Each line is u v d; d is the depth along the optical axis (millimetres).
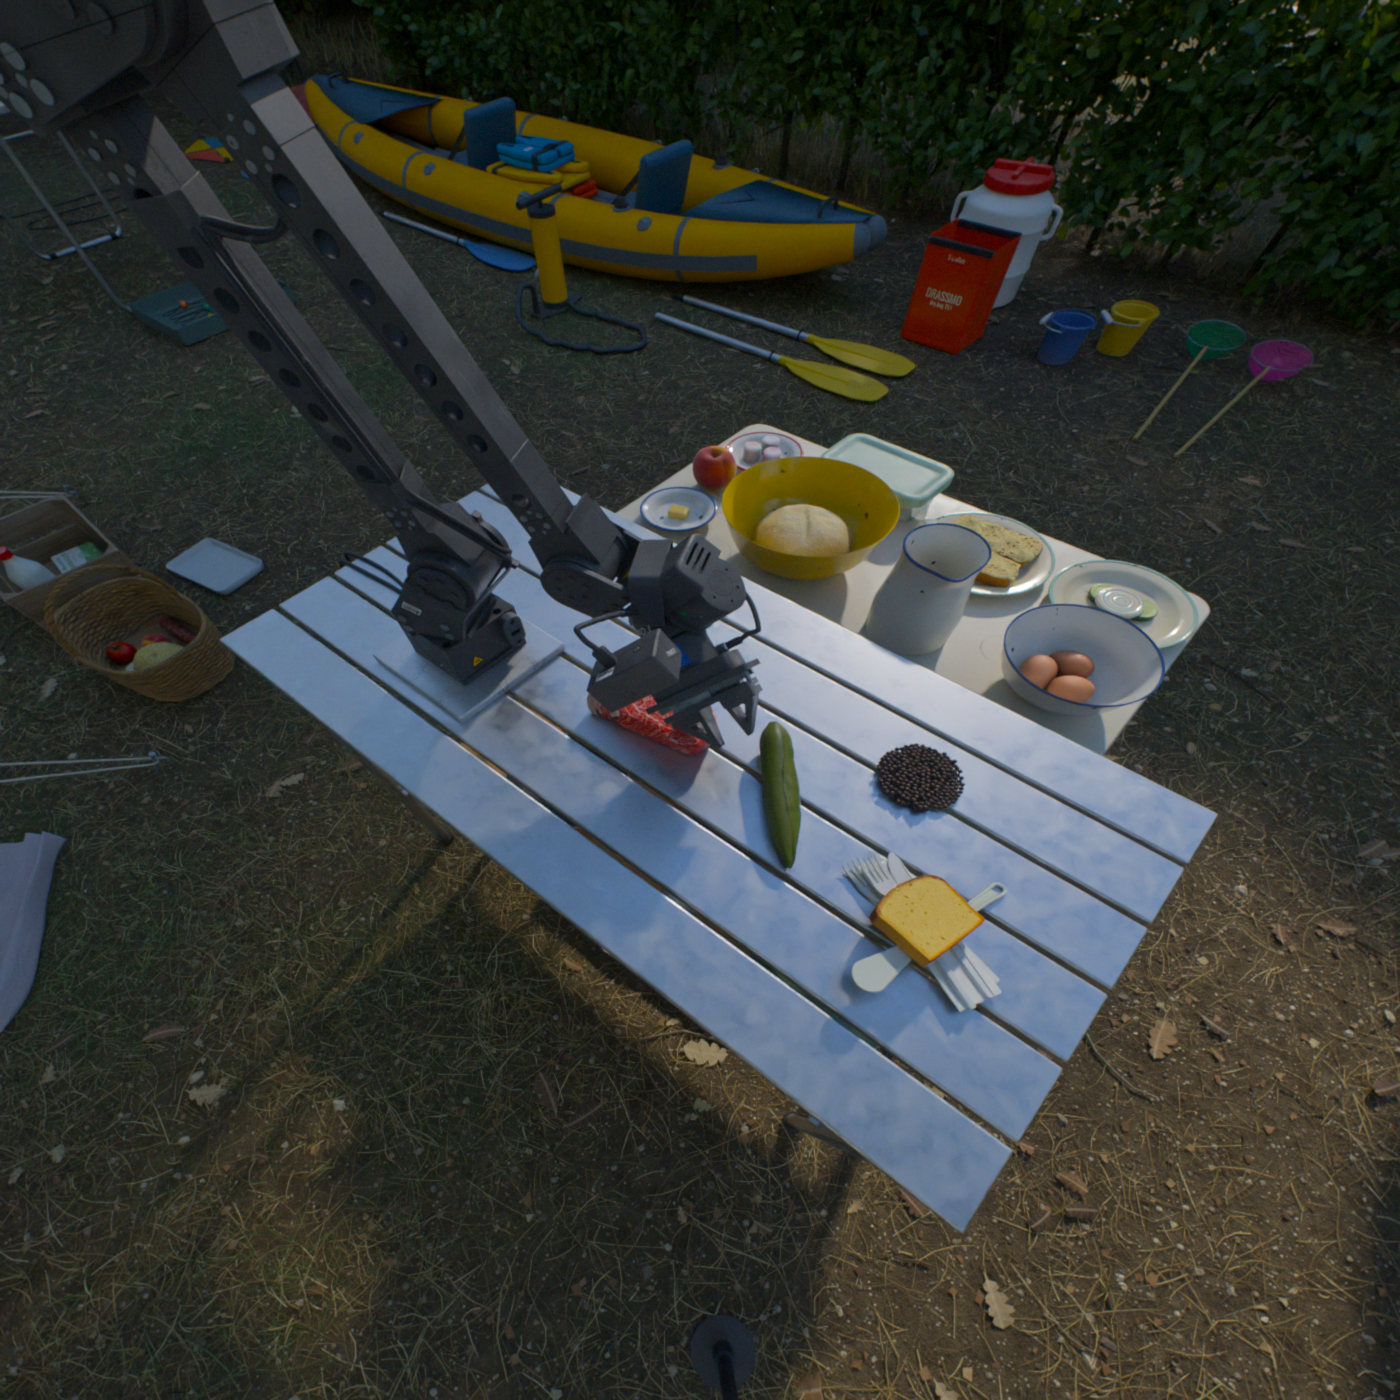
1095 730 816
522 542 882
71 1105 1225
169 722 1691
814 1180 1129
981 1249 1076
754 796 668
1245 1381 984
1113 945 580
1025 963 574
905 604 813
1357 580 1847
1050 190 2767
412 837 1497
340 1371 1017
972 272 2288
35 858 1460
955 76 2913
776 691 738
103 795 1580
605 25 3248
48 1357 1035
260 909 1417
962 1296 1045
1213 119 2258
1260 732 1590
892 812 655
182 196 366
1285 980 1285
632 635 788
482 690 734
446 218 3151
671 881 622
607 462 2218
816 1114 517
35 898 1410
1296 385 2356
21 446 2366
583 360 2579
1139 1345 1009
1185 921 1351
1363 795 1494
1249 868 1408
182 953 1370
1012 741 695
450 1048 1258
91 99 327
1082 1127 1163
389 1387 1006
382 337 412
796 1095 524
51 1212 1137
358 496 2156
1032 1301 1039
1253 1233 1077
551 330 2701
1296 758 1549
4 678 1785
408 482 534
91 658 1708
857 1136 508
